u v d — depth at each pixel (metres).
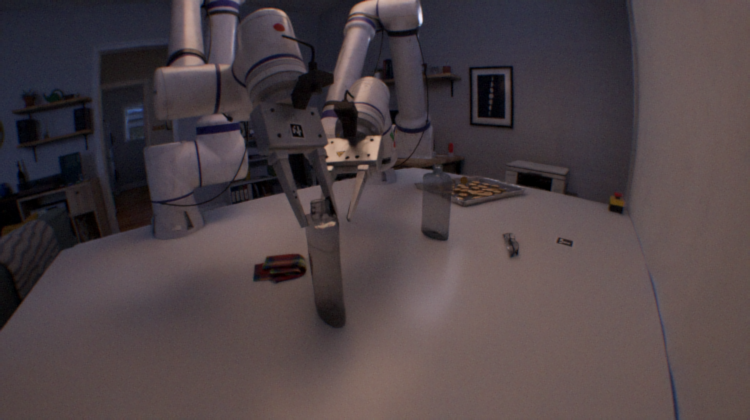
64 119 1.423
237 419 0.203
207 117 0.706
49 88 1.207
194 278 0.475
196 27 0.424
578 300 0.381
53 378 0.143
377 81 0.585
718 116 0.165
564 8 1.317
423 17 2.234
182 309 0.373
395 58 0.935
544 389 0.229
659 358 0.198
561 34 1.417
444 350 0.326
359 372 0.294
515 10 1.605
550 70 1.580
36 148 1.229
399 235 0.717
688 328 0.169
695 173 0.244
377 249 0.639
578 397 0.200
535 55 1.627
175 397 0.206
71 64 1.324
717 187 0.172
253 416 0.212
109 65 2.432
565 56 1.456
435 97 2.400
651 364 0.196
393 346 0.340
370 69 2.899
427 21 2.218
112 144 4.199
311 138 0.384
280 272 0.499
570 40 1.383
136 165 4.936
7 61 0.786
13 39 0.767
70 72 1.342
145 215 3.004
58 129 1.391
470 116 2.172
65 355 0.185
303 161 1.782
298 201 0.342
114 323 0.289
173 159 0.639
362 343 0.347
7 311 0.254
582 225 0.721
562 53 1.465
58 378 0.147
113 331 0.271
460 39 2.045
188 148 0.684
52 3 0.907
